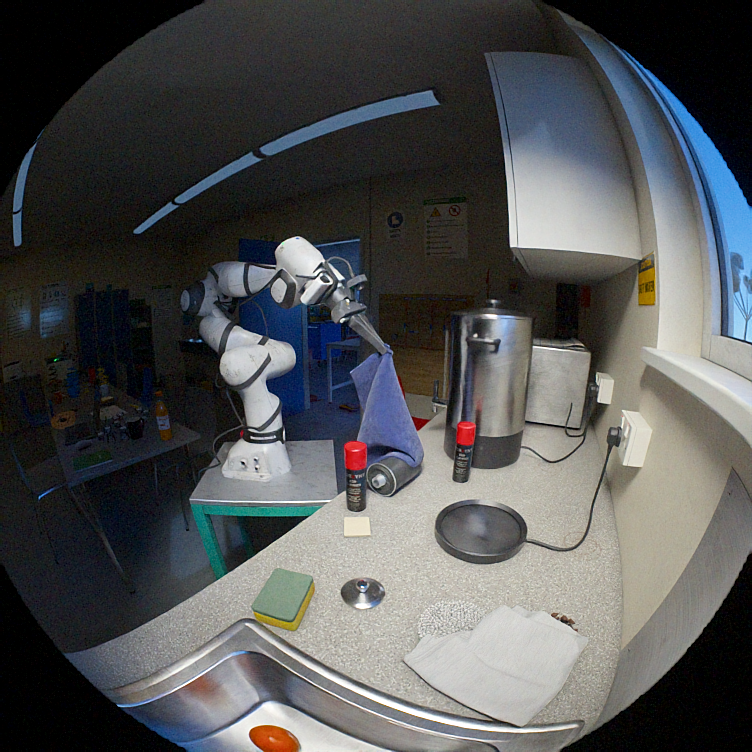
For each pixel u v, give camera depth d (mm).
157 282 4814
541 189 601
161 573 1284
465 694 226
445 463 856
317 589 431
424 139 2082
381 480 688
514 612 332
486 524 564
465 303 2794
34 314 2768
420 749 195
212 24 505
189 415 2090
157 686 178
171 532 1644
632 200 486
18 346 2542
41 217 1705
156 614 998
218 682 252
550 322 2457
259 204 3691
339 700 238
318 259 715
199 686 223
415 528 590
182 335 5434
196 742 137
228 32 634
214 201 3288
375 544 545
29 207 1276
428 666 277
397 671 285
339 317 685
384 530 586
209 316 972
